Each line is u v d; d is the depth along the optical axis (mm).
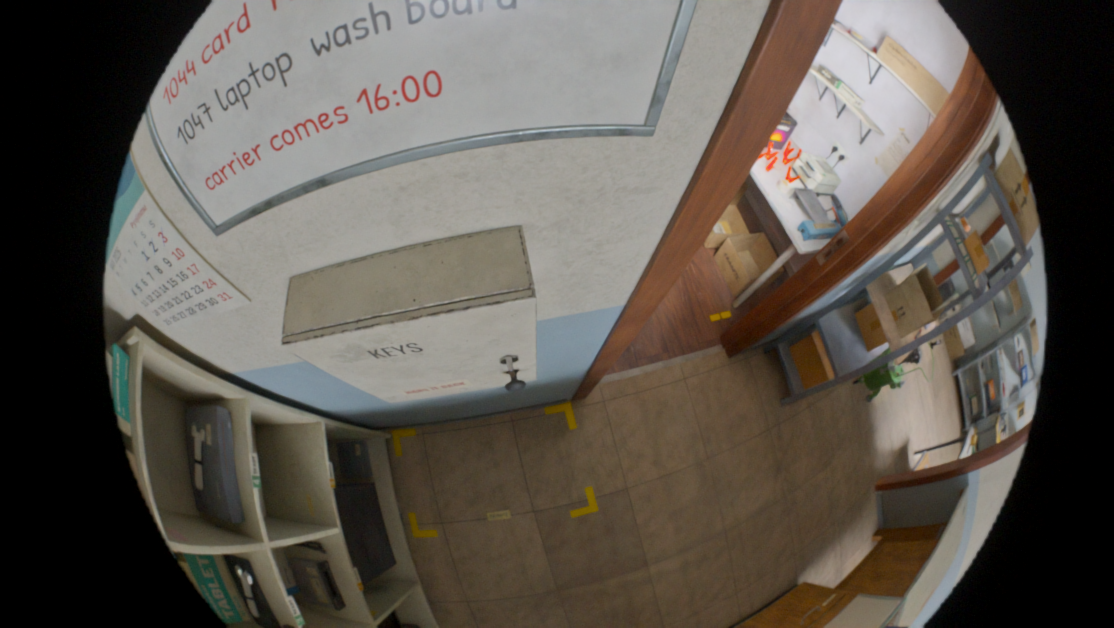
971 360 1742
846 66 1012
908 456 1495
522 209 324
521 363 493
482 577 1122
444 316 297
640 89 210
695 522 1334
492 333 362
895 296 917
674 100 233
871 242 742
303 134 152
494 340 382
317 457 752
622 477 1422
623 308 640
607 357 907
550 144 257
